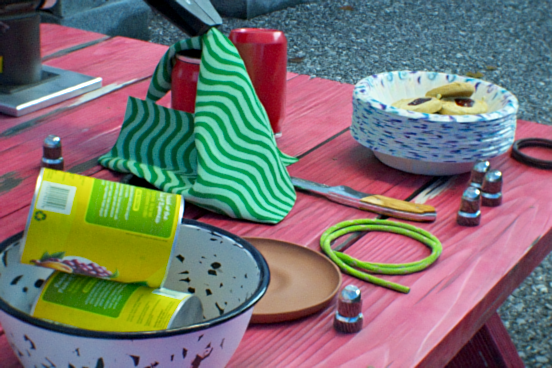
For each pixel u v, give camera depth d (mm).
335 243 1175
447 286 1106
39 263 897
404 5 4818
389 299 1076
